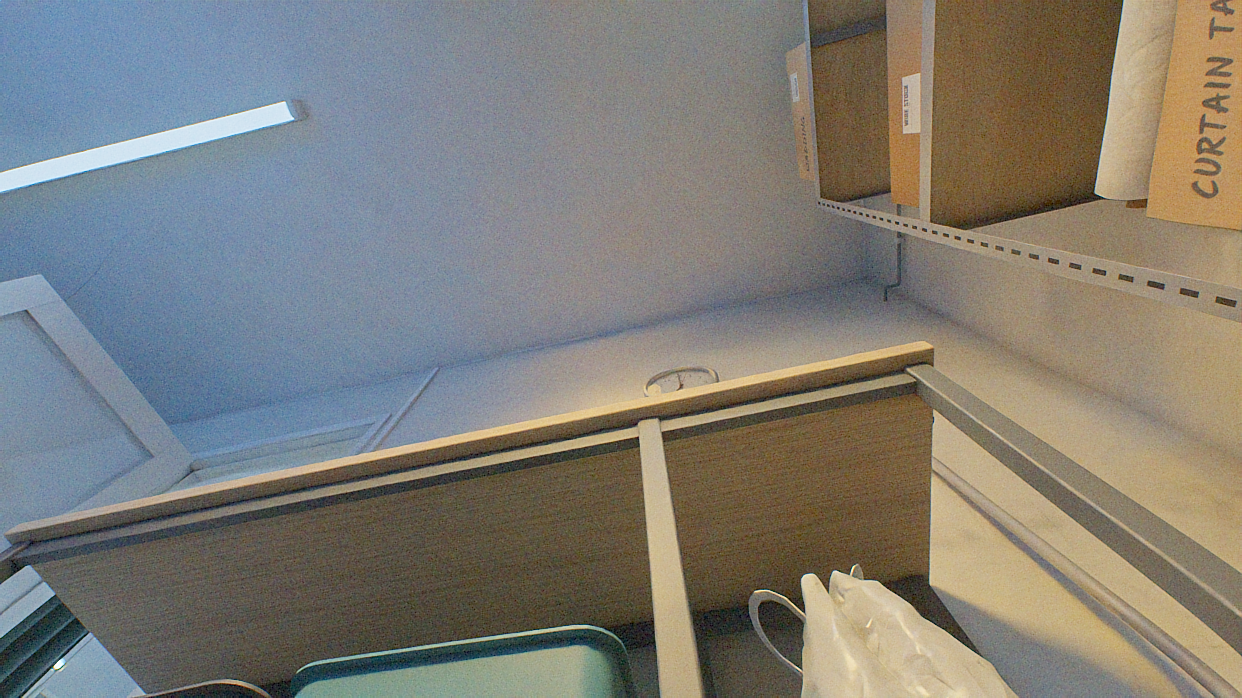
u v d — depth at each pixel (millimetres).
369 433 2005
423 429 1956
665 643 395
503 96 2102
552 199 2263
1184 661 603
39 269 2406
